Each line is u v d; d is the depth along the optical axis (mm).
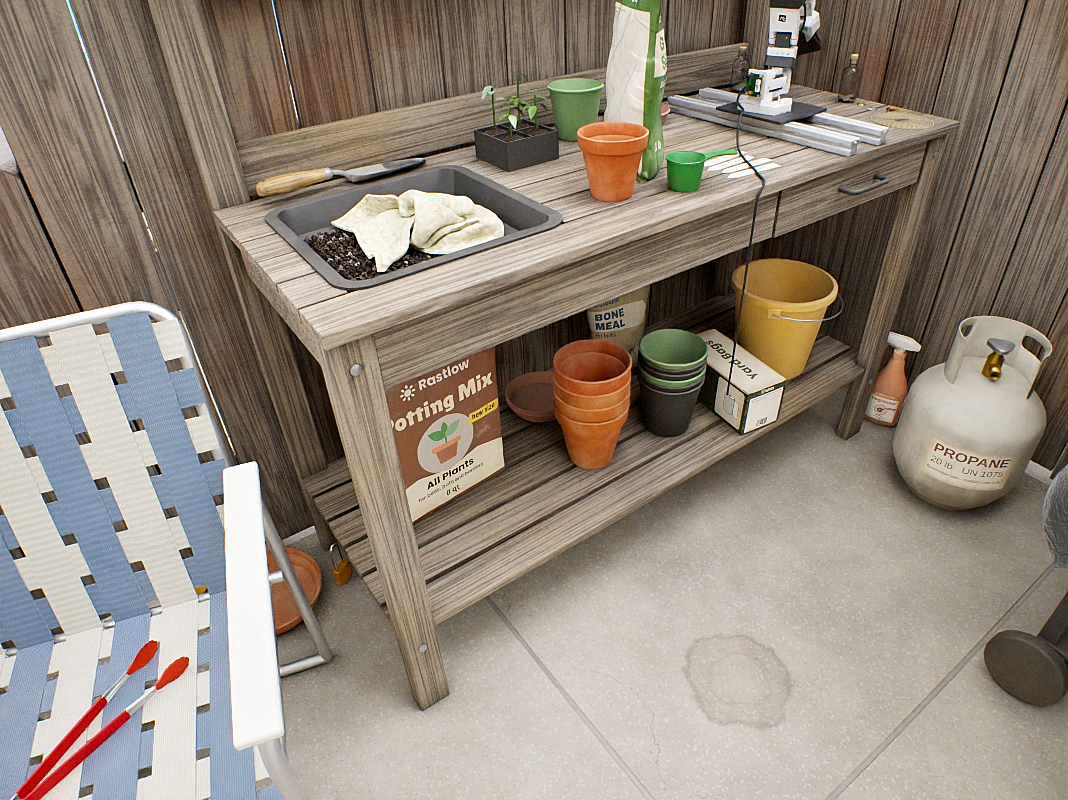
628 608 1488
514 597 1524
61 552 960
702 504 1727
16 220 1038
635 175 1068
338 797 1188
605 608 1491
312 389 1508
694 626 1444
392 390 1198
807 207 1255
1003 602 1446
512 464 1529
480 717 1302
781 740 1237
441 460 1352
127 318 894
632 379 1778
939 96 1594
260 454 1509
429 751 1251
